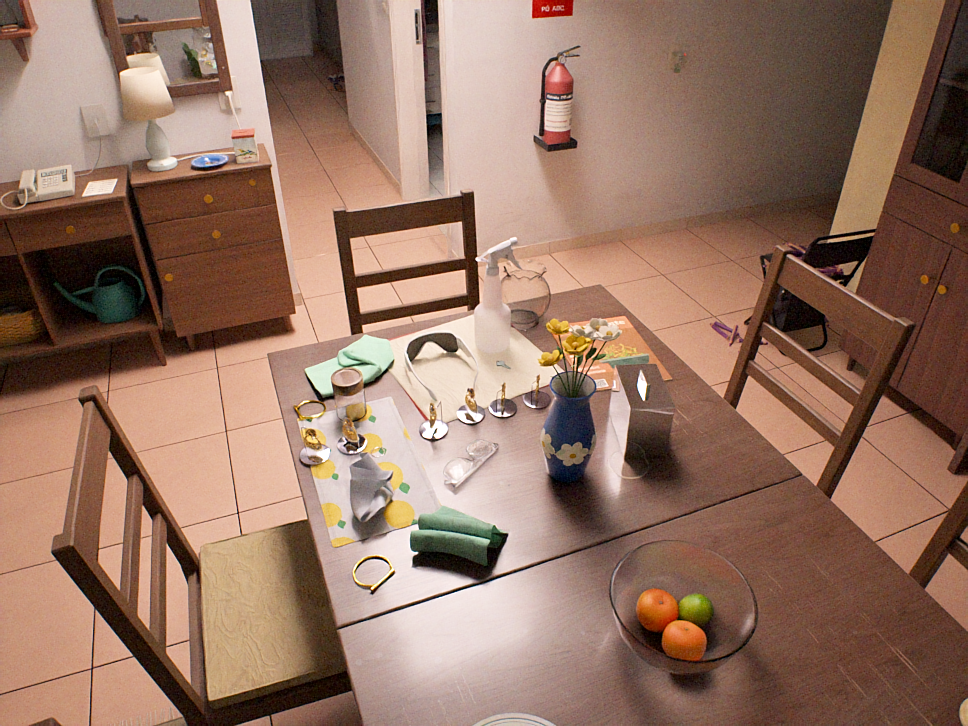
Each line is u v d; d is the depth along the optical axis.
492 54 3.080
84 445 1.165
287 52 7.743
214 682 1.305
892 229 2.482
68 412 2.697
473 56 3.055
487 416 1.483
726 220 4.100
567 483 1.322
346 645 1.047
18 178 2.610
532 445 1.409
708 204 3.995
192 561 1.556
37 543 2.164
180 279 2.793
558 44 3.164
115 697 1.753
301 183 4.627
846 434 1.610
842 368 2.906
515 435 1.433
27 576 2.059
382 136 4.590
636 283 3.500
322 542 1.209
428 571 1.159
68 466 2.451
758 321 1.826
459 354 1.667
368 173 4.763
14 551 2.137
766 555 1.178
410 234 3.972
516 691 0.987
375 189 4.526
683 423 1.460
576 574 1.152
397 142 4.203
